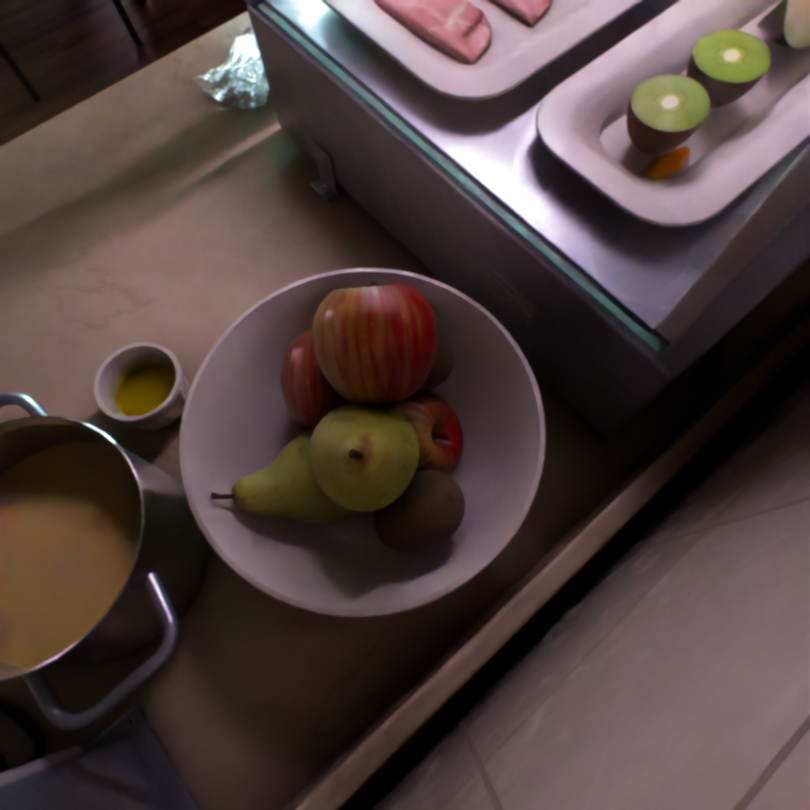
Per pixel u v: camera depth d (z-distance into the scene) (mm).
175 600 380
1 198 559
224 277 520
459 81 380
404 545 349
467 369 417
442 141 386
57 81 1861
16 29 1959
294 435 441
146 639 380
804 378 392
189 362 488
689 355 301
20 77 1758
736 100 392
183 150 579
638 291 339
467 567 329
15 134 1776
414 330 309
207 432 374
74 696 393
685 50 399
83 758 325
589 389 409
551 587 339
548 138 360
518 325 432
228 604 414
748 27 419
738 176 346
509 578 417
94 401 476
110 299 514
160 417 441
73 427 350
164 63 627
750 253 249
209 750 380
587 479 444
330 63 421
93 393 479
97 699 392
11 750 382
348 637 404
